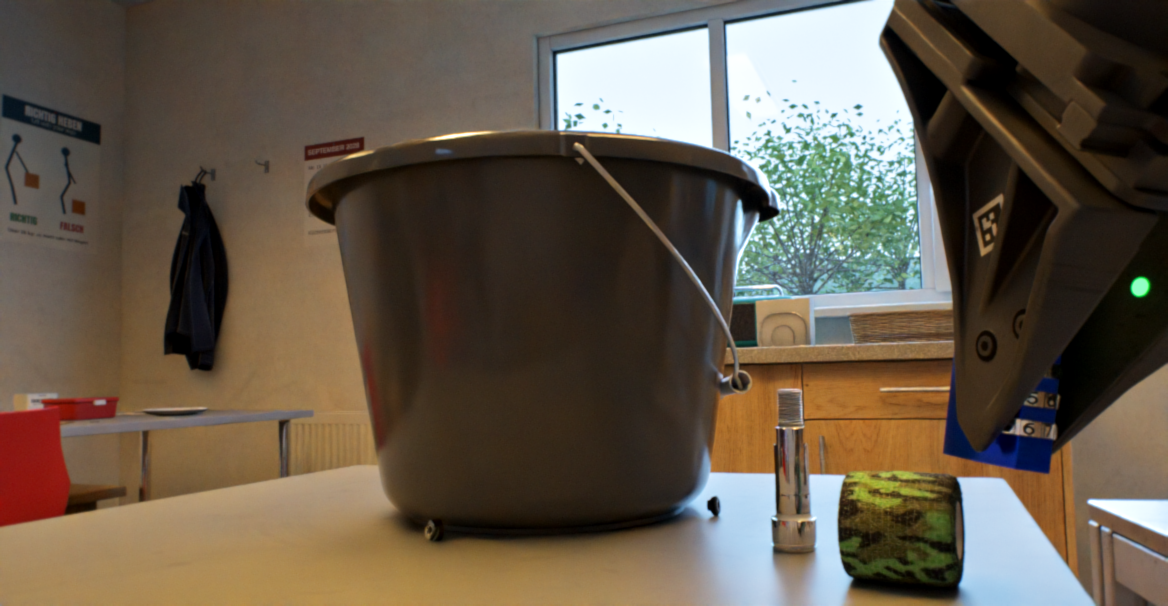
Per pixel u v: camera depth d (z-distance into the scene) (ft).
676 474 1.786
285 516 2.017
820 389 6.817
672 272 1.712
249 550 1.618
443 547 1.610
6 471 4.588
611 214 1.630
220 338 11.463
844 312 8.146
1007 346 0.674
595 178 1.613
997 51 0.670
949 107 0.702
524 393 1.636
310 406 10.834
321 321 10.839
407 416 1.735
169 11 12.154
